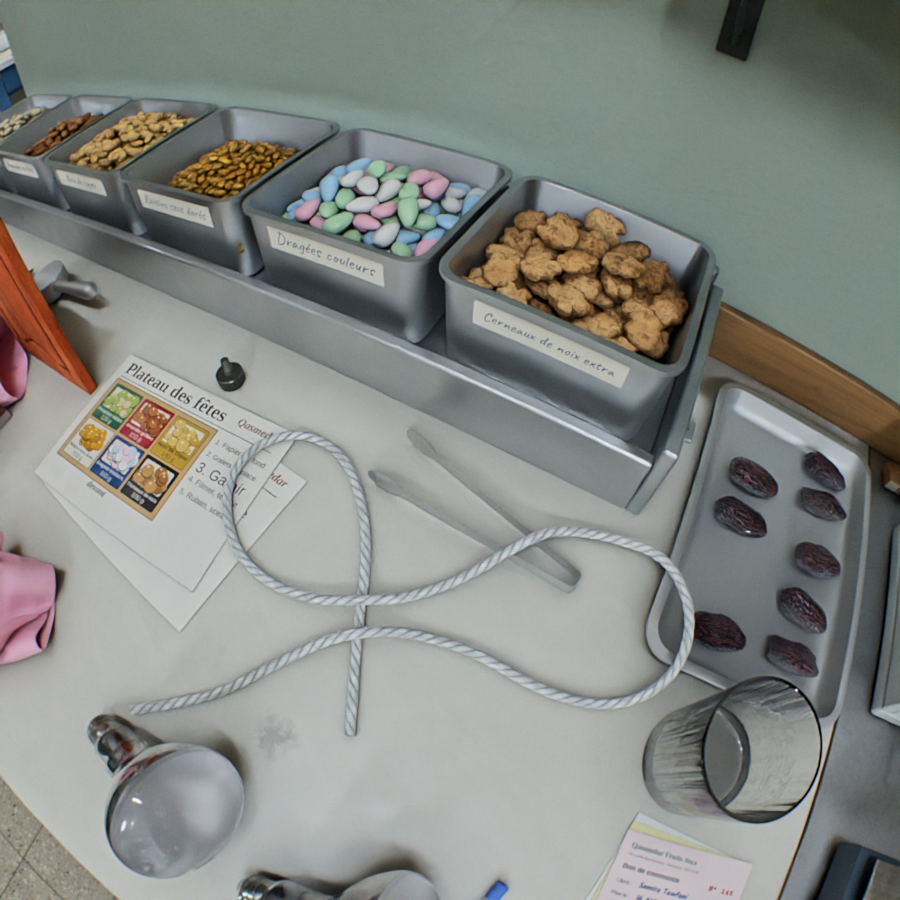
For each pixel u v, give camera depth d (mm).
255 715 324
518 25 358
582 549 397
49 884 803
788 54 270
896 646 327
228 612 360
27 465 409
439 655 354
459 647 350
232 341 489
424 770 313
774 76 289
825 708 317
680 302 377
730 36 280
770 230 388
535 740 325
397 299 399
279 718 325
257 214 389
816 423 473
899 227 312
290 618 361
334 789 303
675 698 340
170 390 454
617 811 299
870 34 222
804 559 373
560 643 361
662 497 423
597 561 393
